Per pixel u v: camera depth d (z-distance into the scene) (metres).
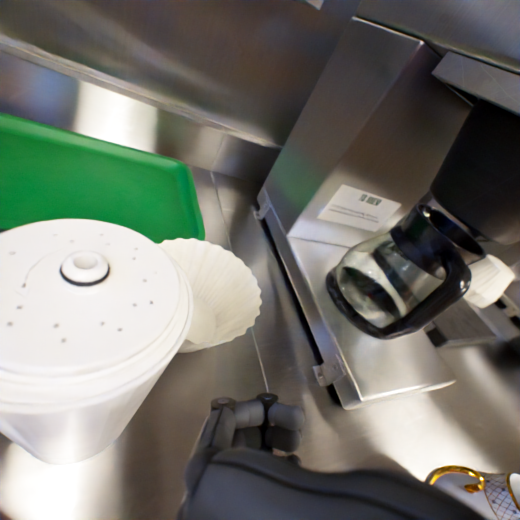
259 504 0.071
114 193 0.443
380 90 0.348
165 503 0.221
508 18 0.235
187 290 0.149
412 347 0.436
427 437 0.382
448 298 0.290
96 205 0.408
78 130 0.513
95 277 0.107
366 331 0.408
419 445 0.367
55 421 0.101
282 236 0.513
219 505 0.075
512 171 0.255
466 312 0.655
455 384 0.492
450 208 0.312
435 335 0.549
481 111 0.277
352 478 0.069
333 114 0.424
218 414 0.120
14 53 0.421
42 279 0.108
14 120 0.437
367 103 0.365
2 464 0.198
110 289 0.117
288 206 0.507
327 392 0.361
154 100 0.536
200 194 0.557
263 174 0.692
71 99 0.474
